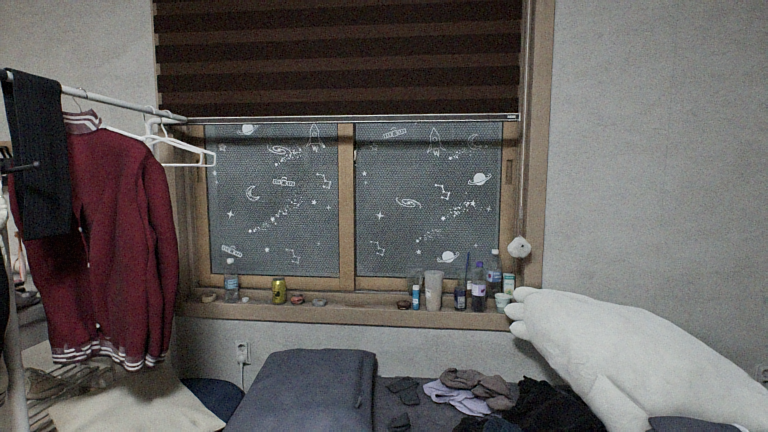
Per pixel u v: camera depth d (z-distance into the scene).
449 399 1.387
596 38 1.451
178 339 1.772
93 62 1.664
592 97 1.475
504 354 1.623
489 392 1.344
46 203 0.950
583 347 1.256
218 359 1.762
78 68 1.675
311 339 1.704
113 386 1.380
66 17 1.654
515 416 1.246
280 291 1.688
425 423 1.279
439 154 1.692
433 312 1.618
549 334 1.347
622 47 1.445
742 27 1.396
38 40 1.679
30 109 0.910
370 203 1.884
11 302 0.880
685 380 1.110
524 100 1.558
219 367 1.766
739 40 1.402
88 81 1.676
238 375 1.761
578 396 1.441
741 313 1.507
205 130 1.763
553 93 1.488
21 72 0.896
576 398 1.427
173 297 1.130
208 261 1.817
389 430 1.234
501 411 1.336
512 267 1.702
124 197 1.041
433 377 1.666
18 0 1.668
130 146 1.041
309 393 1.186
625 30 1.437
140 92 1.658
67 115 1.058
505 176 1.666
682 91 1.440
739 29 1.398
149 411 1.205
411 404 1.374
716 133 1.445
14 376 0.890
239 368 1.756
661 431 1.050
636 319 1.280
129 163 1.031
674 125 1.456
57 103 0.984
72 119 1.060
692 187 1.474
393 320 1.640
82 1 1.639
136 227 1.038
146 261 1.053
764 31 1.390
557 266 1.560
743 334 1.515
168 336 1.154
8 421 1.017
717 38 1.409
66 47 1.669
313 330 1.698
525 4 1.544
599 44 1.452
